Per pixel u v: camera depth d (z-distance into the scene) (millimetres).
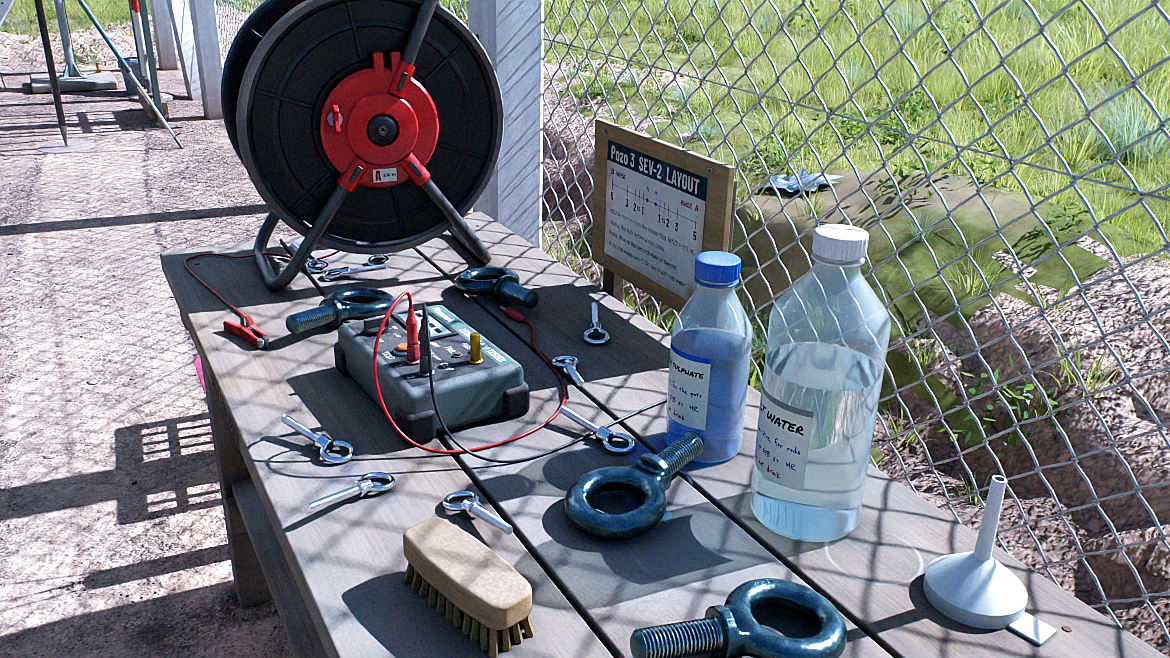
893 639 660
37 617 1566
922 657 645
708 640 621
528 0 1840
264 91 1123
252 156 1140
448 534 689
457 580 642
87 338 2575
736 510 800
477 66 1222
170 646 1510
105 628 1545
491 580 642
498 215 1974
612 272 1258
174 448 2062
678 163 1064
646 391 998
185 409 2222
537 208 2013
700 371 829
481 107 1245
